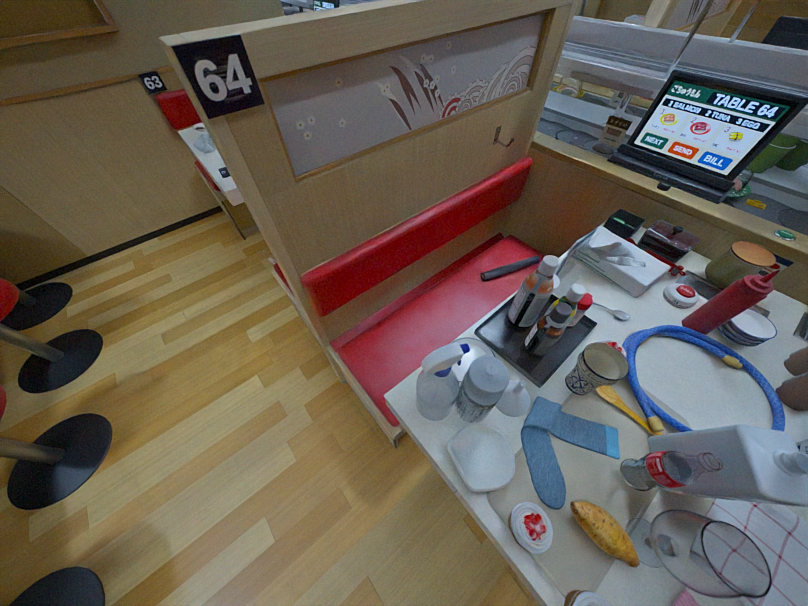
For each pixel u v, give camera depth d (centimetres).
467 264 125.5
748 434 40.0
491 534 49.4
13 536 106.0
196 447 122.7
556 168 107.1
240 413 130.8
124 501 111.7
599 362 59.2
